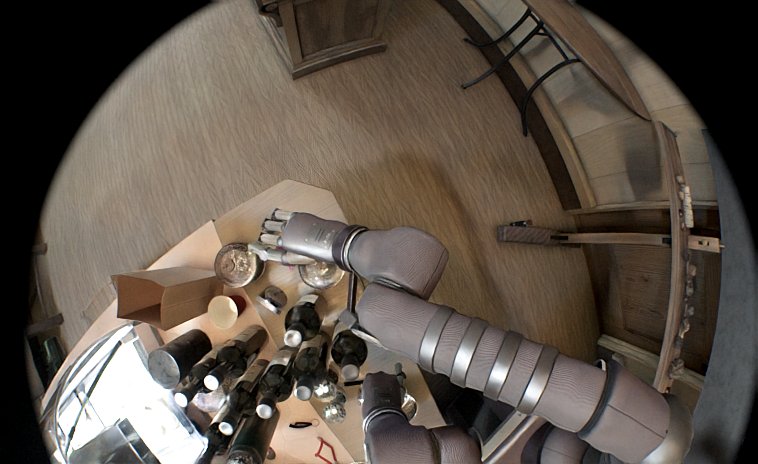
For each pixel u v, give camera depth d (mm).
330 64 1120
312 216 383
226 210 1260
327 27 807
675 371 657
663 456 168
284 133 1215
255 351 614
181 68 928
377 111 1260
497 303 1602
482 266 1539
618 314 1564
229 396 550
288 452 826
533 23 736
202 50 919
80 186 945
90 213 1035
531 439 602
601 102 808
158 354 552
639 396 184
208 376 441
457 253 1502
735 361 410
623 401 184
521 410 238
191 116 1069
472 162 1398
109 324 633
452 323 263
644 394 184
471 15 984
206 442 556
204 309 594
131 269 1210
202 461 489
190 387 473
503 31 949
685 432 161
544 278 1618
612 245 1383
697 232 726
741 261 363
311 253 380
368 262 331
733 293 421
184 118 1061
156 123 1017
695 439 548
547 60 891
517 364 230
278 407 779
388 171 1350
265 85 1113
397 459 287
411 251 303
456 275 1528
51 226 911
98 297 815
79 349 615
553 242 1443
